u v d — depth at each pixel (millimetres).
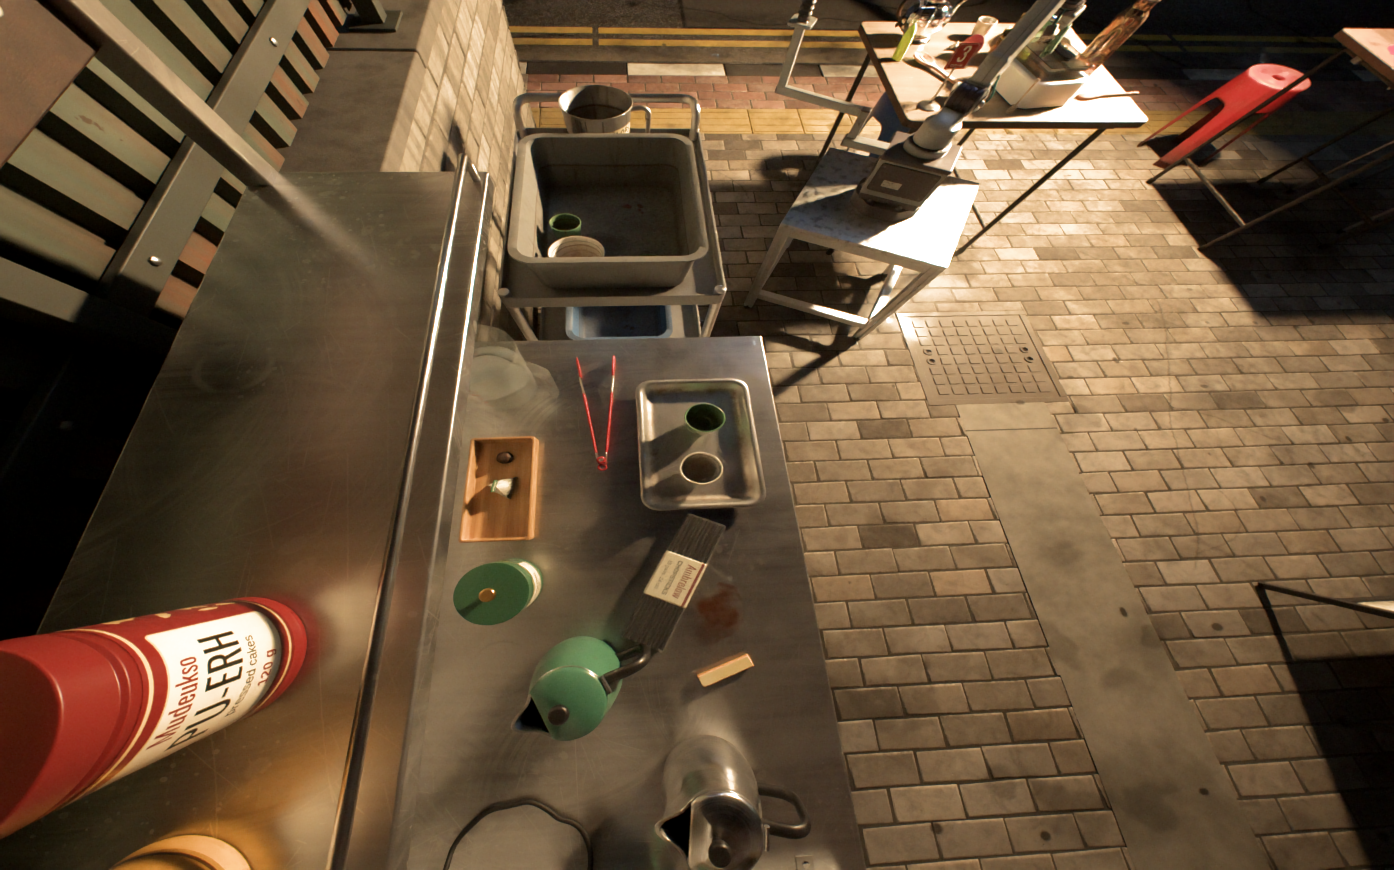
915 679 1342
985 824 1201
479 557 650
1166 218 2240
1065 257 2102
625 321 1275
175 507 275
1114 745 1285
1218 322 1966
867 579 1459
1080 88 1433
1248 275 2090
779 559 662
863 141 1235
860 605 1426
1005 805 1220
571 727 470
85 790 154
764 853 520
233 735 228
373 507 279
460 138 1085
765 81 2636
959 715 1307
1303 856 1193
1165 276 2071
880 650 1372
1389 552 1552
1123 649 1393
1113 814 1221
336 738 229
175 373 314
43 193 390
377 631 222
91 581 256
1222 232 2210
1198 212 2266
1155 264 2103
